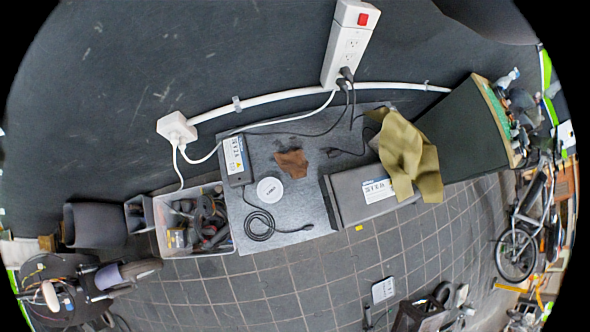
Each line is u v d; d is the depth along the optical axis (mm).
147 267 568
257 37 237
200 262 805
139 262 541
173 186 873
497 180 879
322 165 507
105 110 220
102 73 138
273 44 263
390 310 734
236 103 408
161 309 738
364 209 411
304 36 254
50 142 127
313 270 802
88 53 78
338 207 417
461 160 515
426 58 305
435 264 783
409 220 839
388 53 308
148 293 754
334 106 562
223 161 510
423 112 719
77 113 158
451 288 689
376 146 483
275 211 486
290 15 199
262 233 476
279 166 484
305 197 492
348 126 529
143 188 768
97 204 586
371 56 324
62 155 202
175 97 315
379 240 823
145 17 103
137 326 687
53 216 418
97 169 392
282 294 780
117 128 296
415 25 195
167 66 224
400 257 803
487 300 646
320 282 790
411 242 815
